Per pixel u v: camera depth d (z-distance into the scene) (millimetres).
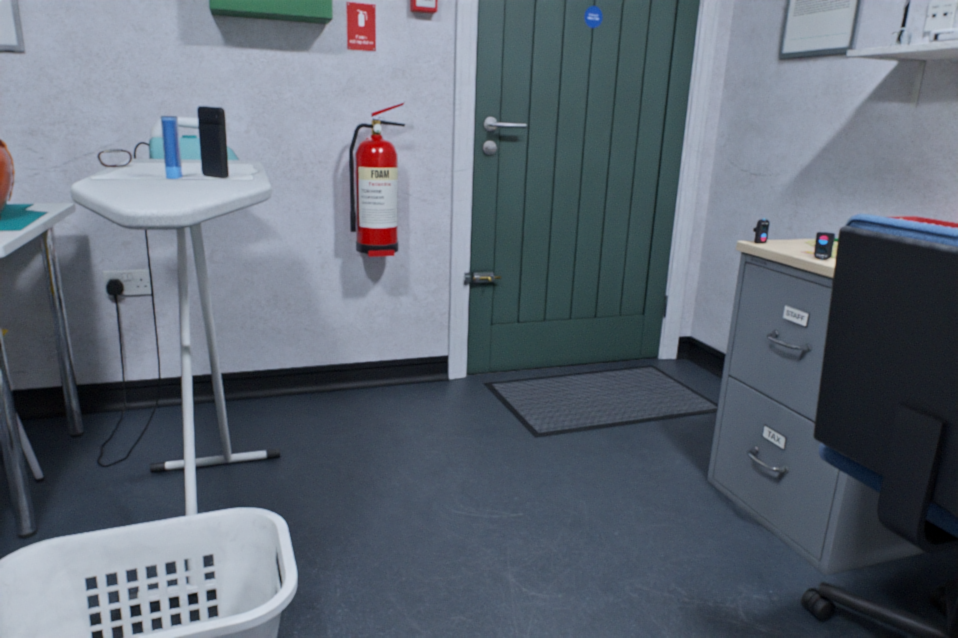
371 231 2328
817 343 1611
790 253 1687
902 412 1058
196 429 2244
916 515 1053
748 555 1699
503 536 1736
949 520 1076
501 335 2791
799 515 1699
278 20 2196
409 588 1533
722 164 2830
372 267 2532
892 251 1044
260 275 2407
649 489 1986
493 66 2466
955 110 1894
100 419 2287
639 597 1533
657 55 2672
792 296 1676
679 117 2774
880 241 1060
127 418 2302
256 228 2357
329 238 2449
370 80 2341
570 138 2651
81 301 2242
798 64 2414
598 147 2701
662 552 1697
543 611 1478
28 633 1206
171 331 2362
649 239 2901
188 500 1524
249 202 1243
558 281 2814
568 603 1505
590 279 2862
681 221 2906
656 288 2976
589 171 2718
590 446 2234
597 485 1997
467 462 2100
